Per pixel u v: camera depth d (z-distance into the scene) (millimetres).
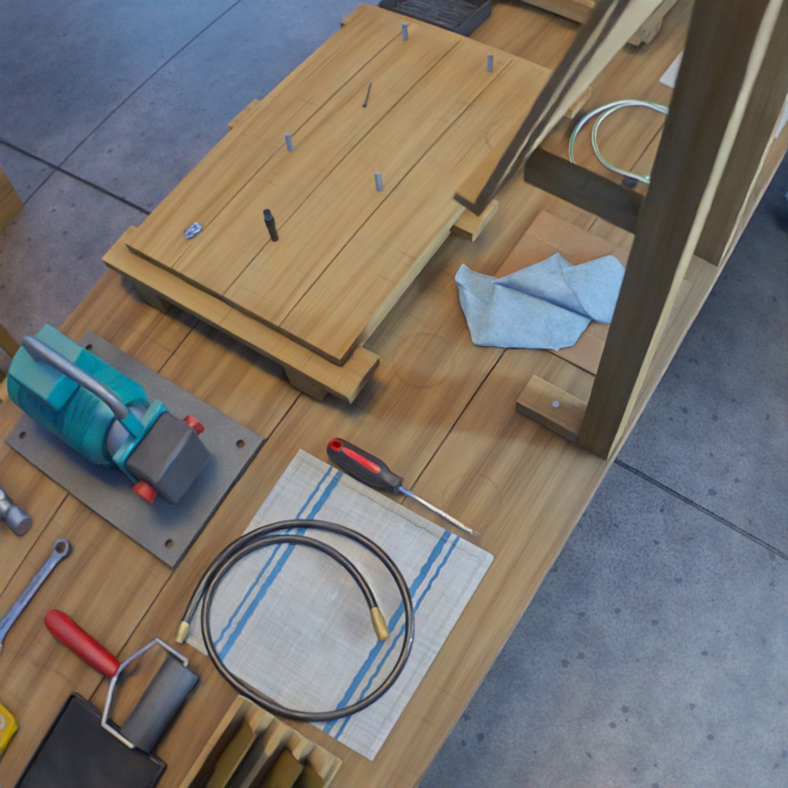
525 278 1009
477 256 1056
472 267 1050
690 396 1691
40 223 1815
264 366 993
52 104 1967
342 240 964
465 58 1082
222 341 1004
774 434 1668
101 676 857
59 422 843
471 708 1465
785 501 1618
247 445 948
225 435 952
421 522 930
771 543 1587
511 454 963
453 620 894
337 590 901
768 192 1895
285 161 1007
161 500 922
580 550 1572
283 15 2084
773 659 1508
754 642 1519
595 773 1430
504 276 1042
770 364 1725
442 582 908
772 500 1618
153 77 1994
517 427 975
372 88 1056
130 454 831
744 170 892
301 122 1032
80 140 1912
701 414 1677
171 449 830
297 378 950
